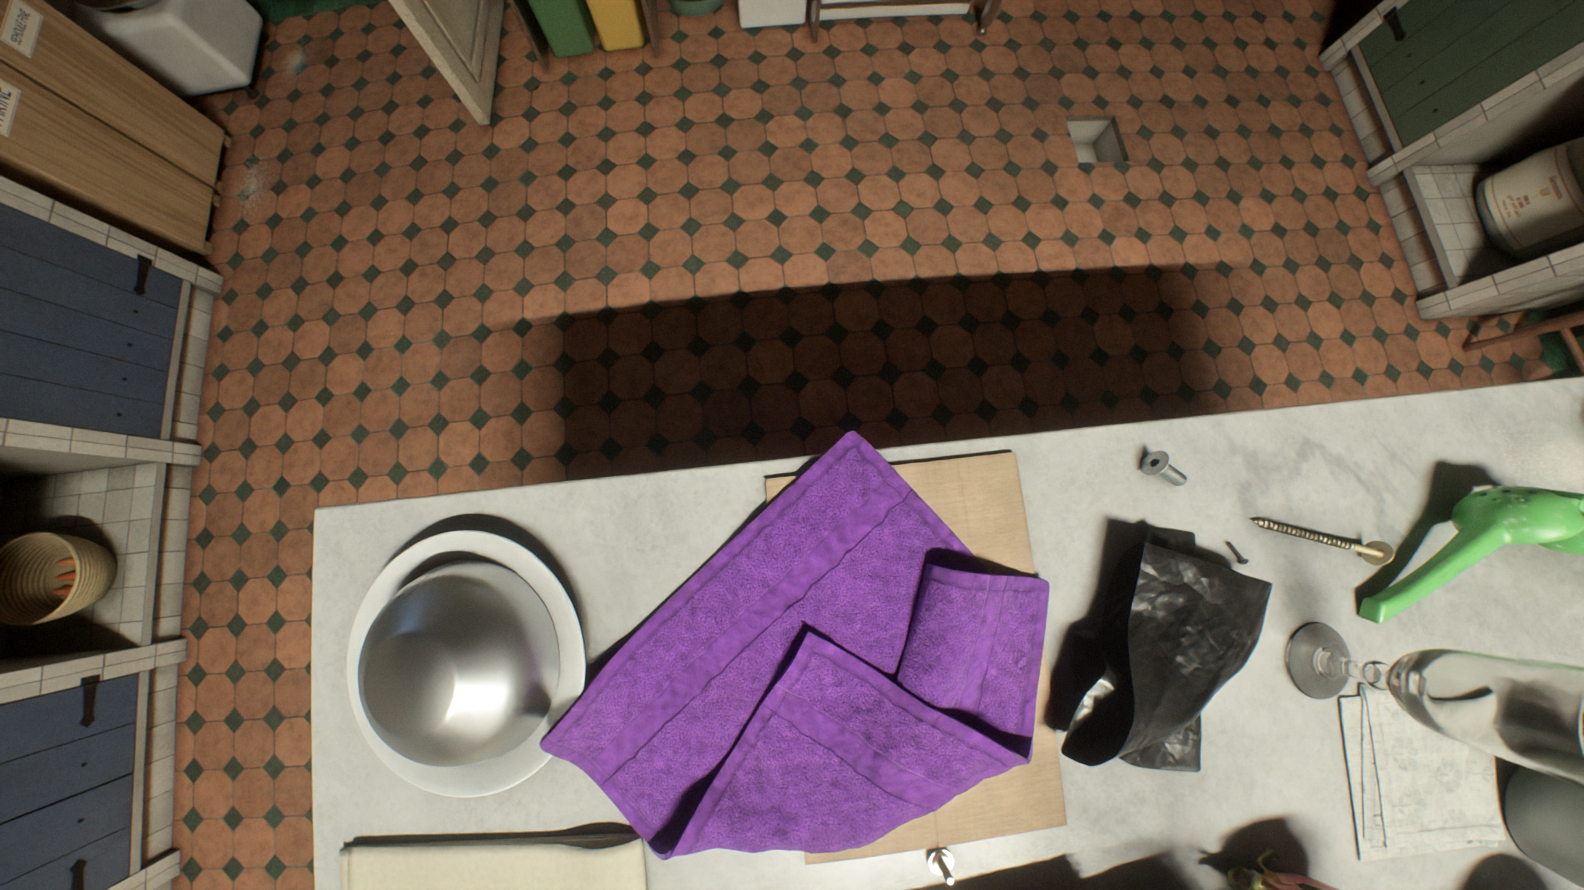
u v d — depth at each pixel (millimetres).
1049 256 1309
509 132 1380
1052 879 299
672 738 311
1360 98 1367
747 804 295
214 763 1088
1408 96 1239
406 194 1348
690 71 1413
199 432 1230
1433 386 1251
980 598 302
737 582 327
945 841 299
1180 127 1388
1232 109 1403
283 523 1188
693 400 1240
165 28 1166
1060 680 320
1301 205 1346
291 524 1188
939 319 1276
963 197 1338
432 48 1116
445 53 1153
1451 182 1252
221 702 1112
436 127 1387
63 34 988
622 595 330
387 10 1471
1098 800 307
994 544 330
